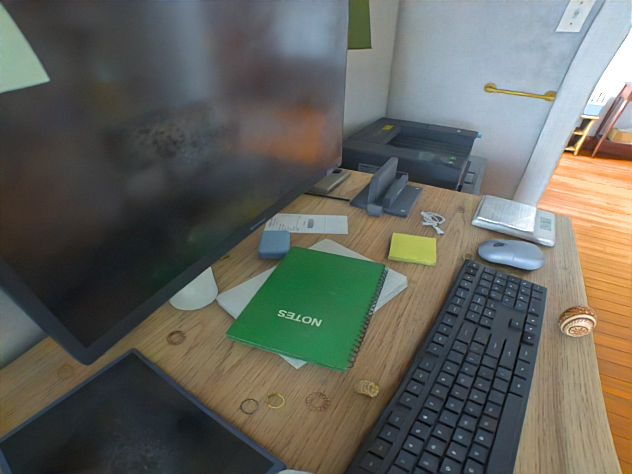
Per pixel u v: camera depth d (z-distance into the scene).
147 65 0.201
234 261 0.555
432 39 1.196
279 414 0.337
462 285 0.470
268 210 0.420
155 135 0.232
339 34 0.405
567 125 1.163
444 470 0.268
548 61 1.073
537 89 1.147
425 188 0.779
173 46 0.212
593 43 0.976
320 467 0.290
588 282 1.494
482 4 1.048
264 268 0.540
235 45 0.261
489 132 1.342
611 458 0.288
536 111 1.199
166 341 0.417
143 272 0.270
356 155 0.955
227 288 0.501
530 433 0.309
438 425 0.304
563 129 1.179
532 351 0.377
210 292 0.466
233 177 0.333
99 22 0.164
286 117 0.376
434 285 0.504
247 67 0.286
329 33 0.383
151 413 0.325
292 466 0.291
